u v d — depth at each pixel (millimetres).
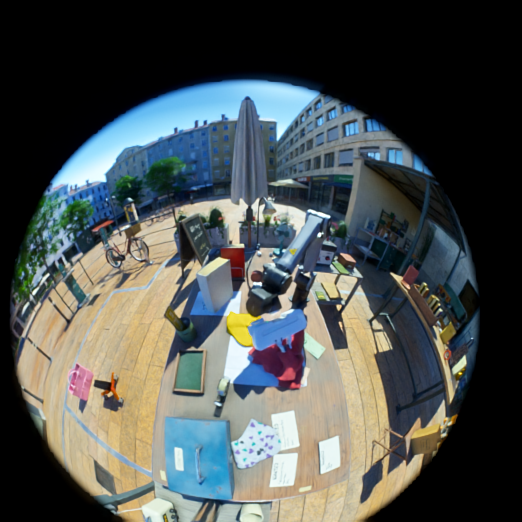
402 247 2217
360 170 1150
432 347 963
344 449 246
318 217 338
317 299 1508
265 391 422
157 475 192
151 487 292
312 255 481
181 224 1444
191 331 517
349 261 1148
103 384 770
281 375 426
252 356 503
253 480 223
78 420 509
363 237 2526
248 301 388
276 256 1000
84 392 750
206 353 510
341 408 350
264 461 268
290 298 691
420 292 610
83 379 802
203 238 1916
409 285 874
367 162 837
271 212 677
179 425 277
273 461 265
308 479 201
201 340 551
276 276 363
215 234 2523
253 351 492
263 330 416
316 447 278
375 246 2427
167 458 205
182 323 532
